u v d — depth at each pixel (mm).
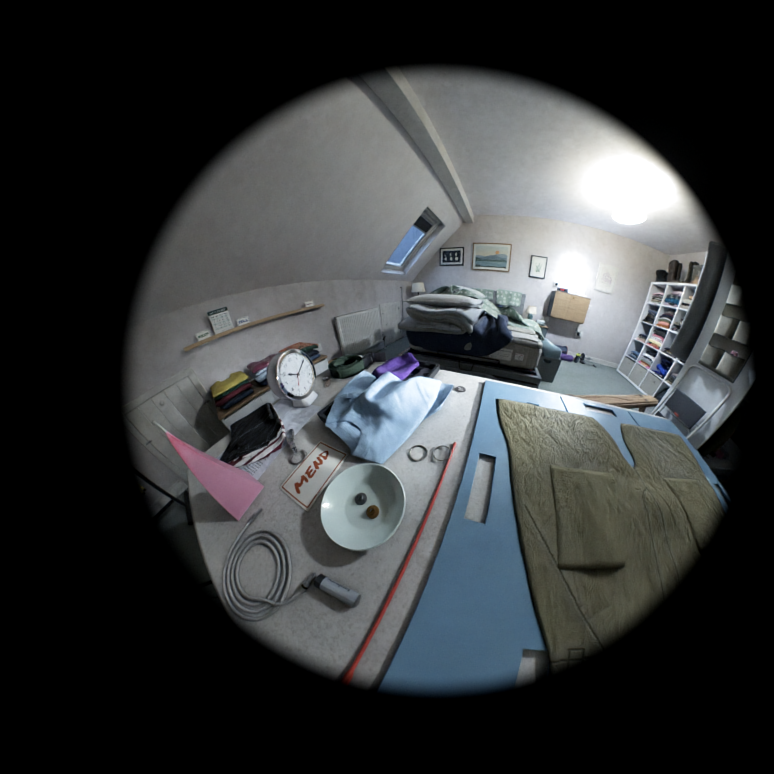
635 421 248
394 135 462
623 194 569
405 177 874
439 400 345
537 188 1054
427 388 327
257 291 829
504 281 2520
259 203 377
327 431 259
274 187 366
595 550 83
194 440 487
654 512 84
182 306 342
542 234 1841
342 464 207
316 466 195
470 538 129
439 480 197
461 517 149
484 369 1419
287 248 786
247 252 549
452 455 232
